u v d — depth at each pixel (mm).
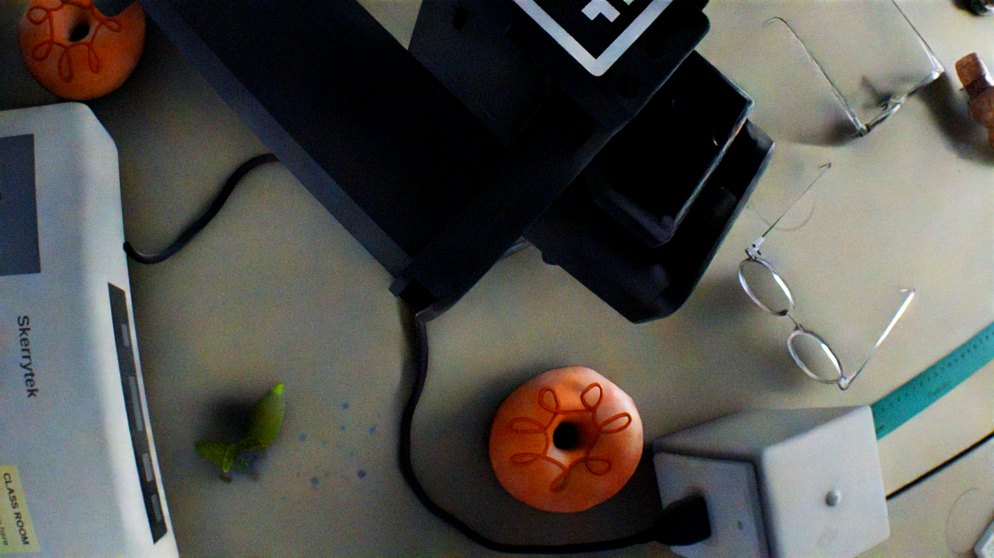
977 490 518
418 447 463
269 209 500
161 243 476
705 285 542
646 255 217
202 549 408
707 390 513
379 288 497
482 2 161
